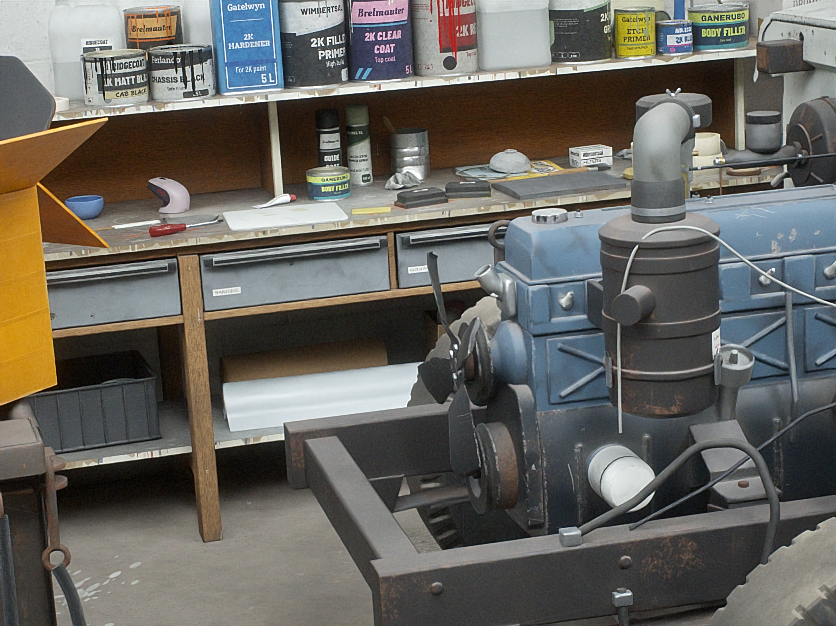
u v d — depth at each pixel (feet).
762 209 11.264
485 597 10.082
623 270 10.132
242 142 17.841
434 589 9.984
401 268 16.470
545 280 10.962
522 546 10.181
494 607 10.107
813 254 11.329
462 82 16.917
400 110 18.166
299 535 16.572
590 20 17.185
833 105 13.158
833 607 8.775
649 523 10.404
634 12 17.273
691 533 10.282
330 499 11.616
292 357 17.729
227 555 16.211
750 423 11.311
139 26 16.915
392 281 16.523
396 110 18.156
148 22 16.891
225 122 17.760
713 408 11.302
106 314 15.894
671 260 10.034
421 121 18.242
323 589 15.361
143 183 17.686
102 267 15.805
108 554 16.398
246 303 16.182
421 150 17.844
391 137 17.871
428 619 10.033
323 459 11.992
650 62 17.330
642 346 10.186
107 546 16.586
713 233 10.135
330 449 12.178
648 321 10.138
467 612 10.077
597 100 18.654
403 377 17.332
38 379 7.641
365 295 16.432
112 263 16.829
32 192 7.523
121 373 17.576
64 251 15.660
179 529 16.889
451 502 12.746
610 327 10.303
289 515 17.072
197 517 17.160
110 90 16.192
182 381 17.974
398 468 12.606
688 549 10.299
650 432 11.187
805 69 13.959
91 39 16.696
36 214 7.553
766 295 11.254
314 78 16.657
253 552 16.243
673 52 17.453
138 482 18.193
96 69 16.165
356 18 16.740
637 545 10.223
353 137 17.660
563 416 11.127
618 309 9.981
